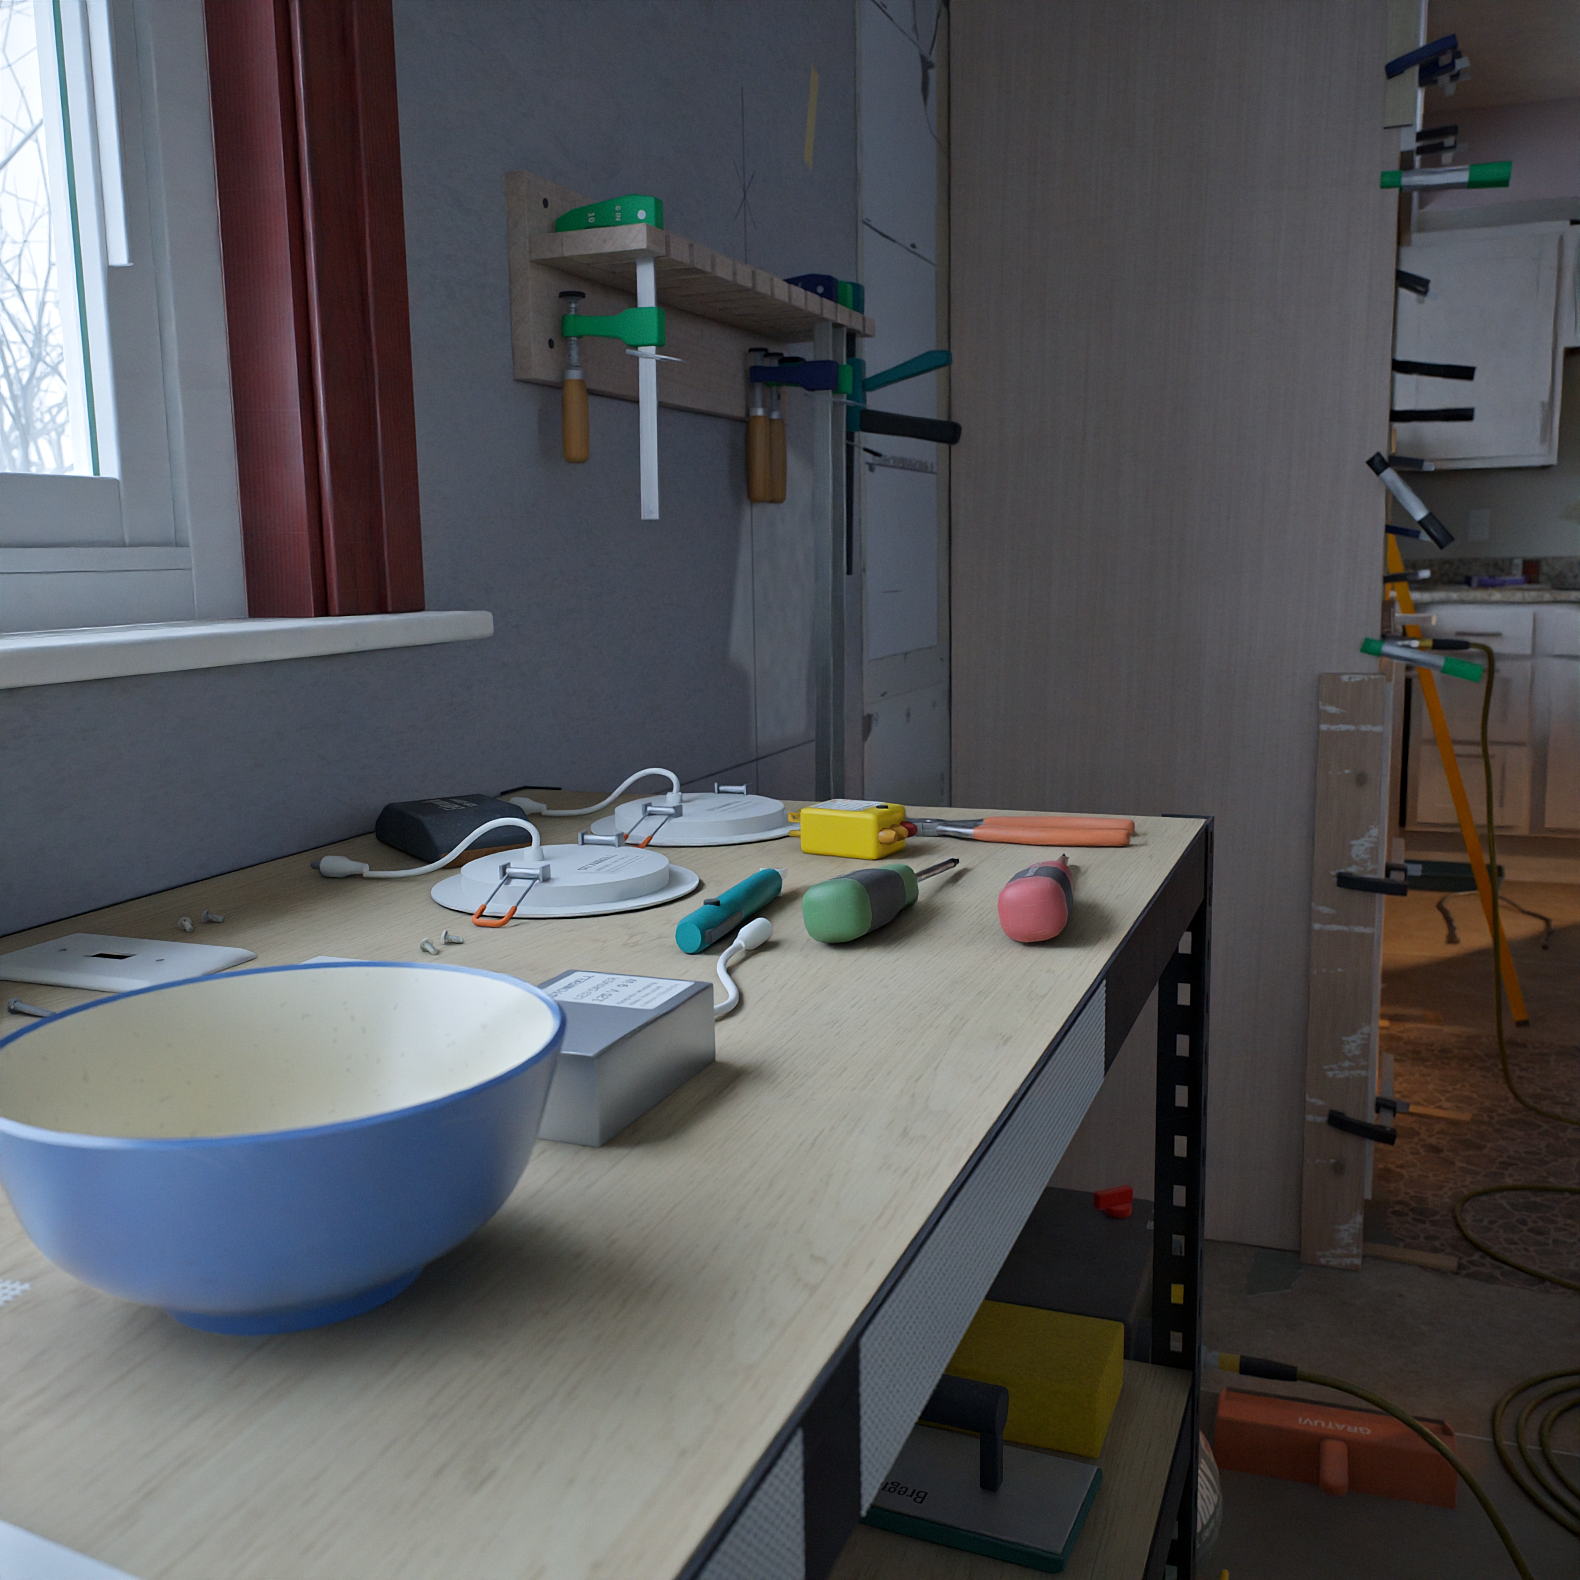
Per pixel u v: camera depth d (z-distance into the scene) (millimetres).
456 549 1178
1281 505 2265
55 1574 290
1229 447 2280
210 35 988
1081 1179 2536
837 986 675
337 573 1031
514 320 1235
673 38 1486
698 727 1602
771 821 1044
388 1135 345
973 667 2473
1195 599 2330
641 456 1252
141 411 962
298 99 985
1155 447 2318
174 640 817
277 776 999
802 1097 538
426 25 1117
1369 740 2233
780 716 1813
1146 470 2328
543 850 915
